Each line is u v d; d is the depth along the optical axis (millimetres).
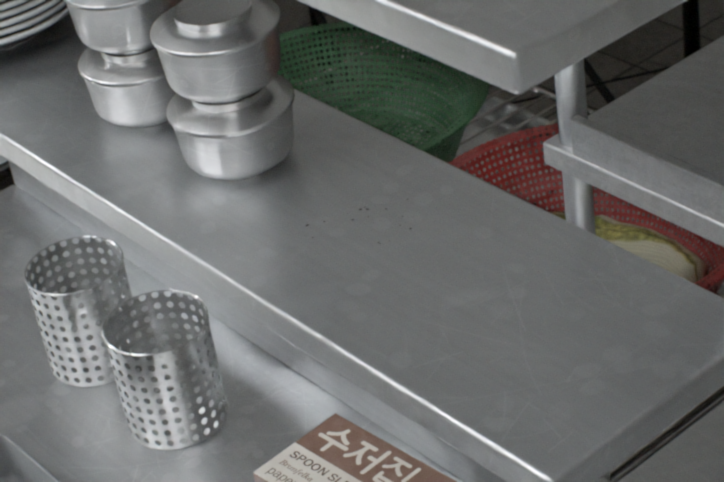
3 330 2083
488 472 1715
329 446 1697
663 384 1194
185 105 1464
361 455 1680
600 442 1154
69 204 2236
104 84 1532
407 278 1335
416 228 1389
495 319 1279
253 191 1465
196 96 1423
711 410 1803
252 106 1447
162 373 1804
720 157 1418
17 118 1625
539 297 1294
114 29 1501
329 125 1539
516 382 1217
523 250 1346
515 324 1271
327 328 1296
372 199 1432
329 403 1894
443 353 1254
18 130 1605
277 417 1886
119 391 1856
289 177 1476
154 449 1867
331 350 1283
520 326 1268
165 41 1410
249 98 1444
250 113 1440
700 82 1520
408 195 1430
